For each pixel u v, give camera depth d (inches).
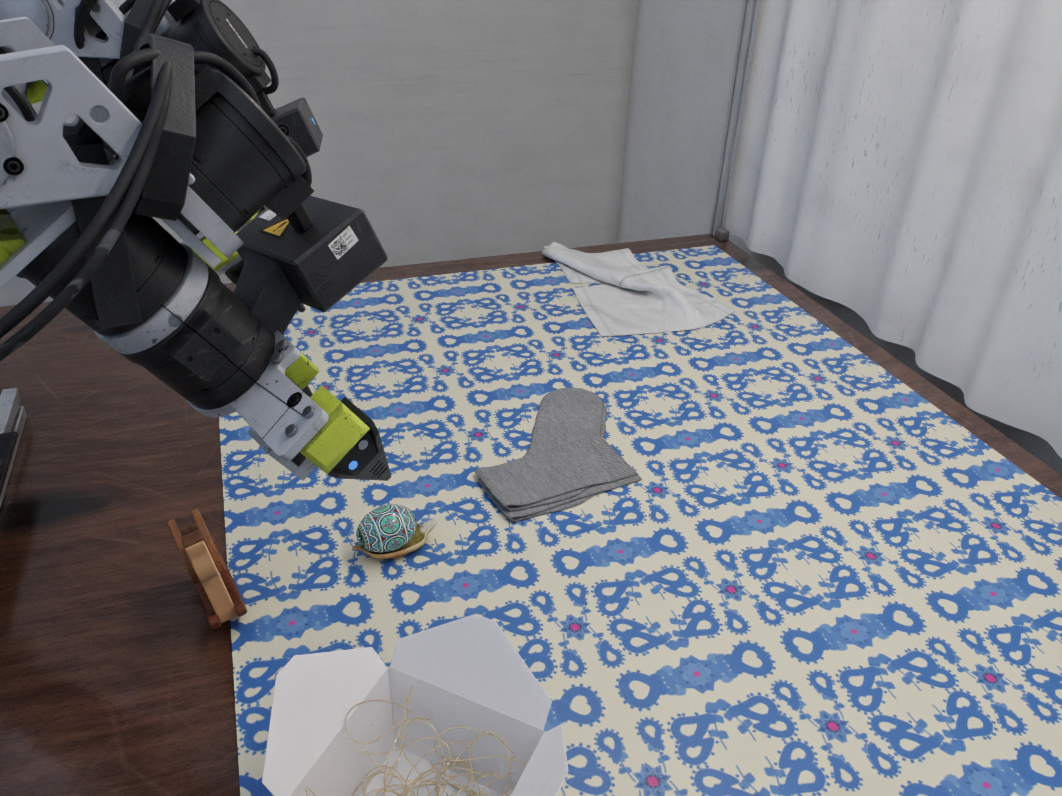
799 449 38.48
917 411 41.54
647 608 29.87
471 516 33.83
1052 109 36.60
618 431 39.29
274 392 15.80
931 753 25.23
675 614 29.67
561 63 75.60
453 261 55.98
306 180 16.28
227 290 15.90
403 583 30.57
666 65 71.51
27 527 32.70
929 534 33.71
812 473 36.95
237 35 22.60
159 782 23.85
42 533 32.44
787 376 44.09
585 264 54.22
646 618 29.47
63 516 33.31
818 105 50.58
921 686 27.32
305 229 16.46
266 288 16.39
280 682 21.65
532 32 73.44
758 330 48.47
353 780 23.12
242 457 36.73
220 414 16.38
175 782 23.86
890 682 27.42
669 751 25.03
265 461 36.54
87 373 42.54
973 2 39.10
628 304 50.70
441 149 76.22
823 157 50.32
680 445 38.47
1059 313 37.57
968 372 43.04
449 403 40.92
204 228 14.10
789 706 26.51
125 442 37.63
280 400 15.57
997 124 38.86
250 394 16.09
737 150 58.77
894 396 42.69
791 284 54.40
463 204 79.53
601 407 40.69
